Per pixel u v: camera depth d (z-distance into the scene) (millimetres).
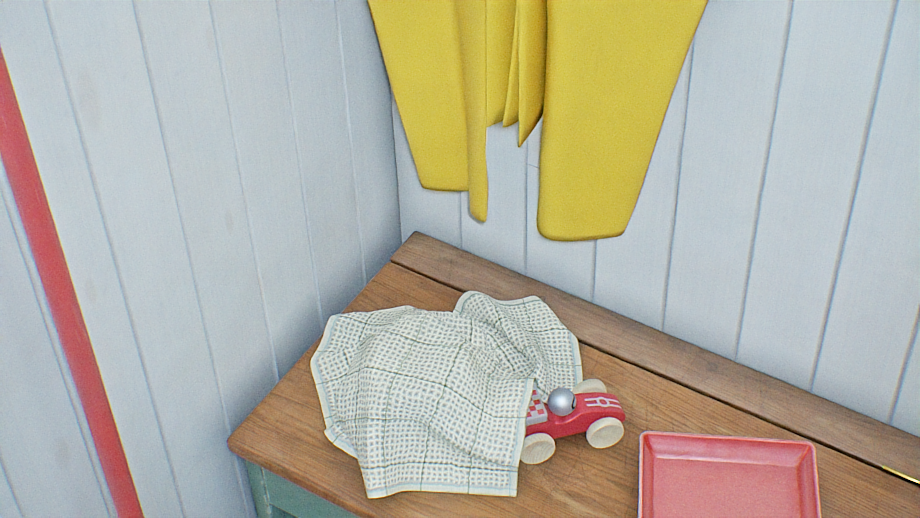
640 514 1454
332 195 1642
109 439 1316
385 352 1514
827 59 1317
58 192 1228
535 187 1637
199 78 1344
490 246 1746
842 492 1503
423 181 1533
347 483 1529
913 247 1399
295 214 1585
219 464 1639
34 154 1185
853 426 1564
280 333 1652
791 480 1506
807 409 1582
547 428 1533
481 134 1408
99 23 1196
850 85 1321
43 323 1275
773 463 1521
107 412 1296
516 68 1330
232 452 1660
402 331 1534
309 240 1637
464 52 1372
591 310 1695
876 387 1545
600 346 1656
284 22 1432
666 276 1615
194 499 1618
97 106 1232
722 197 1493
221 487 1663
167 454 1538
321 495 1535
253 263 1546
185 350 1491
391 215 1788
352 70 1580
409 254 1769
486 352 1584
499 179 1662
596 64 1334
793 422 1570
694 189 1507
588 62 1329
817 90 1344
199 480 1613
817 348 1557
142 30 1248
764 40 1341
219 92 1379
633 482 1520
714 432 1563
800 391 1600
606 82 1355
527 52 1318
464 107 1456
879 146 1346
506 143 1617
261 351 1630
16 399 1280
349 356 1625
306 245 1631
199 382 1538
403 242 1835
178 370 1493
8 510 1328
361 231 1734
